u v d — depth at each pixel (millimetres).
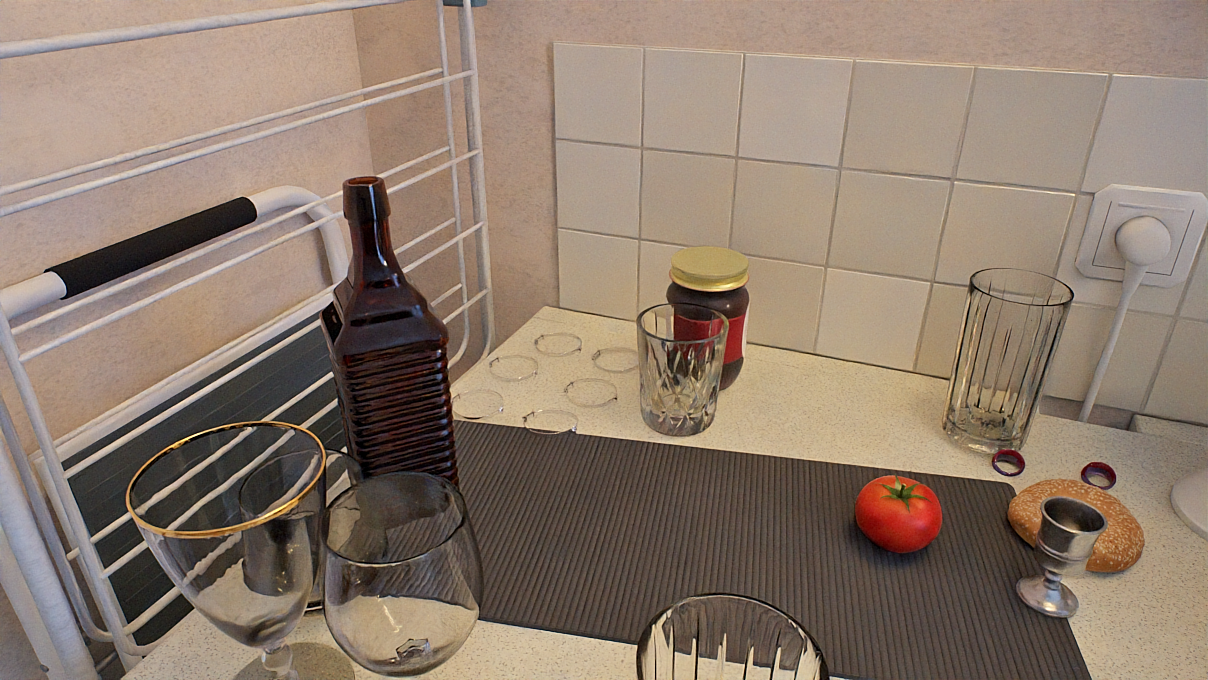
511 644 518
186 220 731
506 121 891
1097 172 685
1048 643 513
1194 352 715
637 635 519
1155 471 679
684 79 790
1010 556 583
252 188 822
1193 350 715
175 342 769
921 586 557
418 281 1040
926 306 792
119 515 684
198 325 790
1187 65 635
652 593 551
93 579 520
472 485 657
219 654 512
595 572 569
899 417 753
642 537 601
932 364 813
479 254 932
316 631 528
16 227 616
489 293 932
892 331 815
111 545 682
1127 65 650
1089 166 686
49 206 636
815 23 727
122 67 671
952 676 491
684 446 705
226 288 814
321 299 884
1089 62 659
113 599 692
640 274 901
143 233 699
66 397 678
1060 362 763
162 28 510
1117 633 525
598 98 833
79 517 501
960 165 725
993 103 694
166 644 519
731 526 612
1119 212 687
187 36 722
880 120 735
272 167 842
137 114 691
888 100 726
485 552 587
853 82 731
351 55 921
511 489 652
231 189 798
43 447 473
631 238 888
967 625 526
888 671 494
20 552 485
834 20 719
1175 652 512
